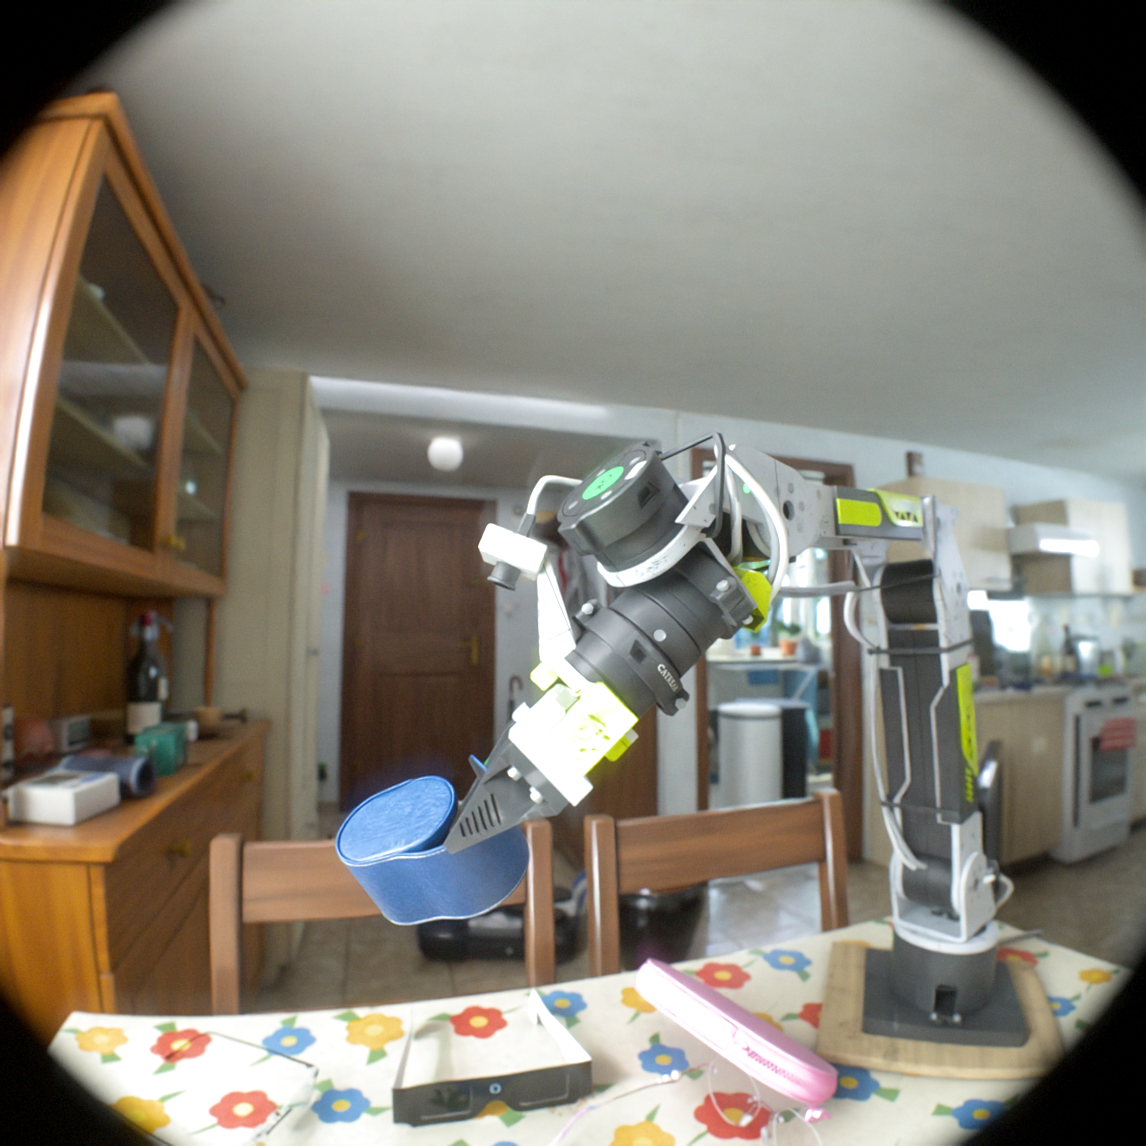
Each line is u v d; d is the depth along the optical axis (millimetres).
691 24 899
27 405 698
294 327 1950
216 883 588
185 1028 482
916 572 493
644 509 294
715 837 749
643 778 2625
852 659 2888
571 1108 416
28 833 669
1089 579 3034
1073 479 3536
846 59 939
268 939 1732
